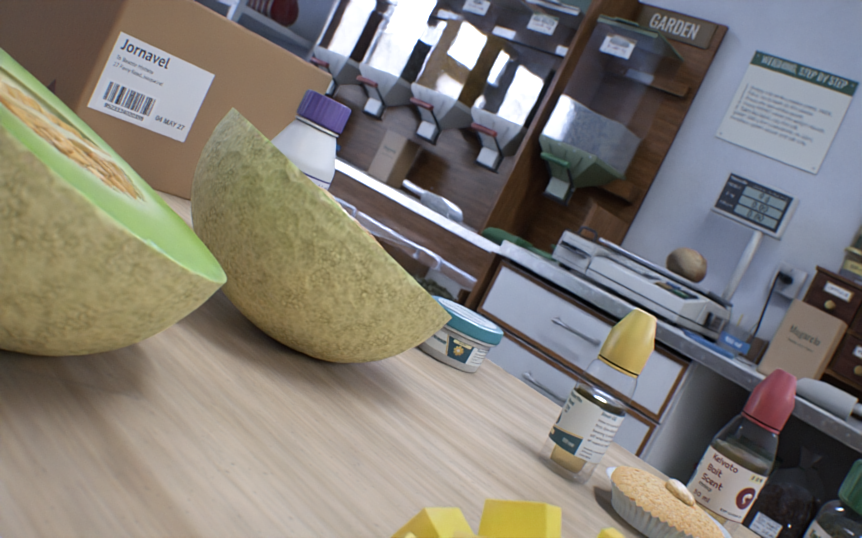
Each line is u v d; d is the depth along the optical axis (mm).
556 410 577
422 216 2655
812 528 330
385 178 3015
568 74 2571
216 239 372
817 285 1979
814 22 2332
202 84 648
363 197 2831
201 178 380
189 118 653
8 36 674
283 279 357
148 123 628
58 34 620
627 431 1809
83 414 240
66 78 598
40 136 222
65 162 217
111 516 196
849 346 1902
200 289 251
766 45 2414
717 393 1950
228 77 663
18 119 212
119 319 230
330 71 3212
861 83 2216
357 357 394
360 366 445
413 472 328
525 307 2035
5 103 215
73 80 591
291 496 256
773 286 2140
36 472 198
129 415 255
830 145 2241
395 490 301
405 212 2702
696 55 2515
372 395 404
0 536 167
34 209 195
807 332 1742
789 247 2261
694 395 1838
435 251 2594
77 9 610
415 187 2748
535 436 477
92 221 202
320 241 349
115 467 220
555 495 385
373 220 2750
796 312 1763
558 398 1893
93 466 215
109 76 587
